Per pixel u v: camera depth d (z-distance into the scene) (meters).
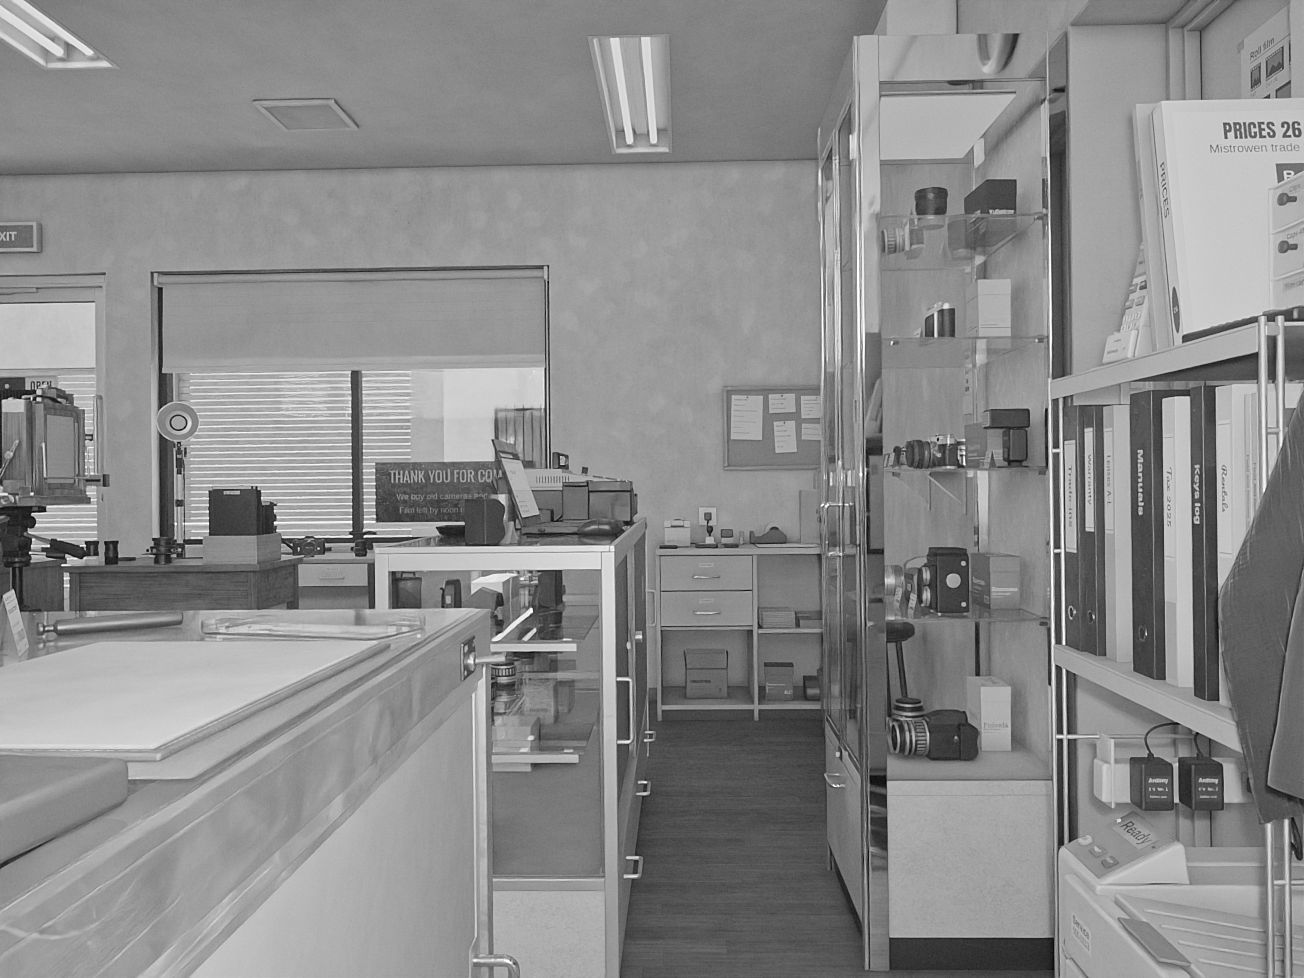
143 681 0.573
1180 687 1.065
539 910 1.959
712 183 5.040
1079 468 1.297
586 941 1.956
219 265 5.106
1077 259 2.203
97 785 0.346
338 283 5.152
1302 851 1.232
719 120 4.467
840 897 2.613
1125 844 1.253
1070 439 1.320
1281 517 0.799
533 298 5.121
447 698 0.789
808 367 5.023
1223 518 0.972
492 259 5.068
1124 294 2.200
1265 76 1.934
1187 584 1.065
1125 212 2.200
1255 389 0.954
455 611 0.937
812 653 5.005
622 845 2.133
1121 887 1.198
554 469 3.279
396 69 3.886
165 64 3.817
